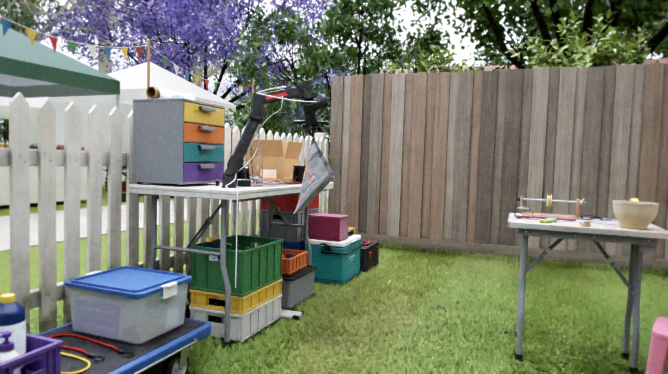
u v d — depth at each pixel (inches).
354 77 188.07
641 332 99.89
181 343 68.85
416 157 180.40
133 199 94.74
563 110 161.54
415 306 112.42
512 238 169.10
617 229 75.13
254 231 139.56
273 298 97.34
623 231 74.50
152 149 87.14
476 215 173.31
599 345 91.28
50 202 77.85
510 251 169.48
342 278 128.61
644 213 74.43
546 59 205.71
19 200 72.97
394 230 184.65
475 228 174.08
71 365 59.35
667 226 152.01
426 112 178.85
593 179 159.09
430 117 178.39
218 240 97.71
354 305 110.56
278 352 82.36
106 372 57.73
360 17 280.83
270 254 95.80
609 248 158.19
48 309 78.46
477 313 108.45
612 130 156.78
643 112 153.17
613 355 86.51
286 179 115.26
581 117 160.10
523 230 81.01
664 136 151.76
